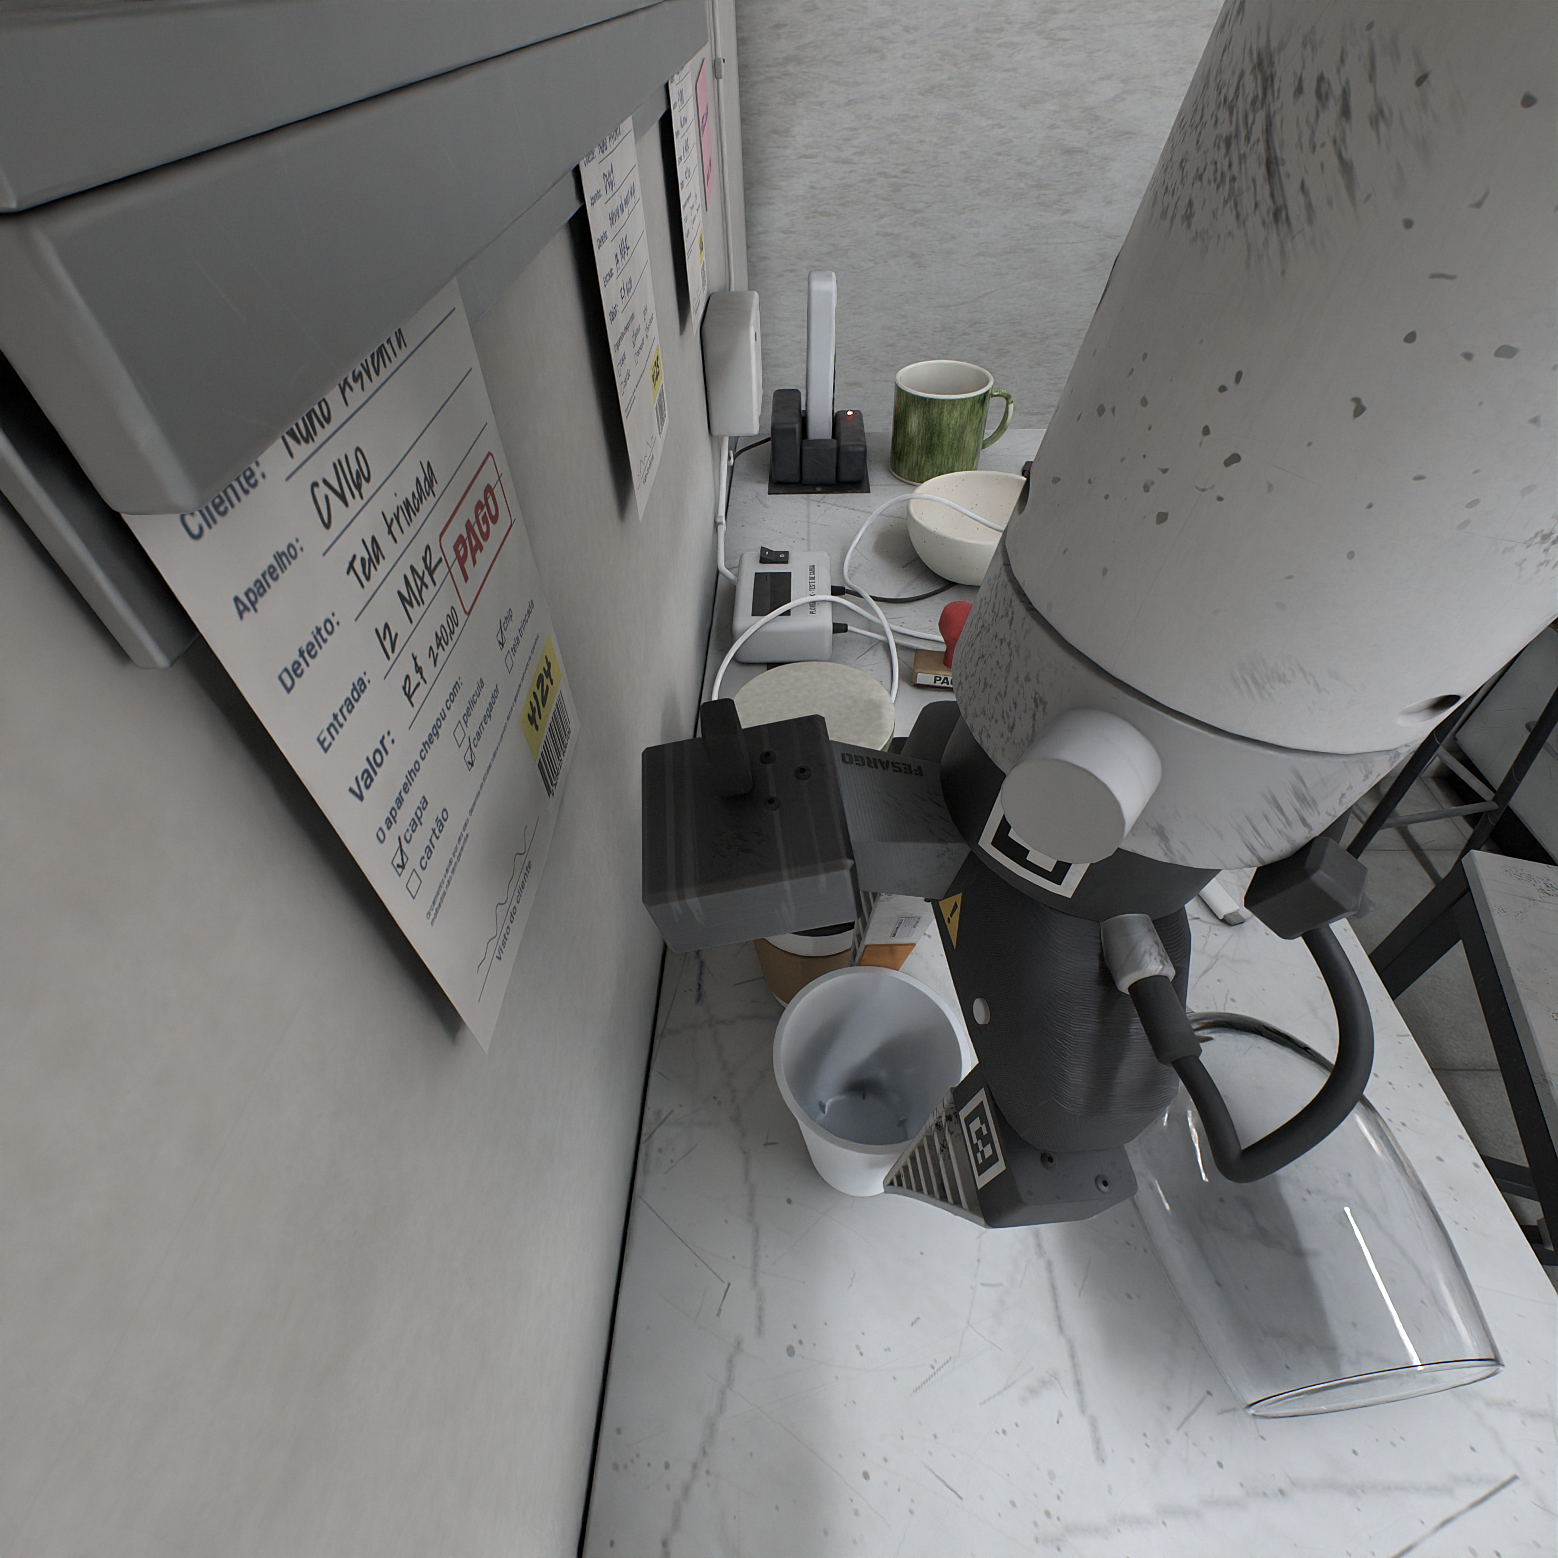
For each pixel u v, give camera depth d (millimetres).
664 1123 357
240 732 107
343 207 97
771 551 618
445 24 125
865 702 419
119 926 88
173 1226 96
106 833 87
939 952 414
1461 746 1617
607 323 276
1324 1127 124
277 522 103
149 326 69
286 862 117
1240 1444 275
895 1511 266
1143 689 113
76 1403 83
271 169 84
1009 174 976
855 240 1030
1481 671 103
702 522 589
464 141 132
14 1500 77
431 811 145
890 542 702
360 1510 136
